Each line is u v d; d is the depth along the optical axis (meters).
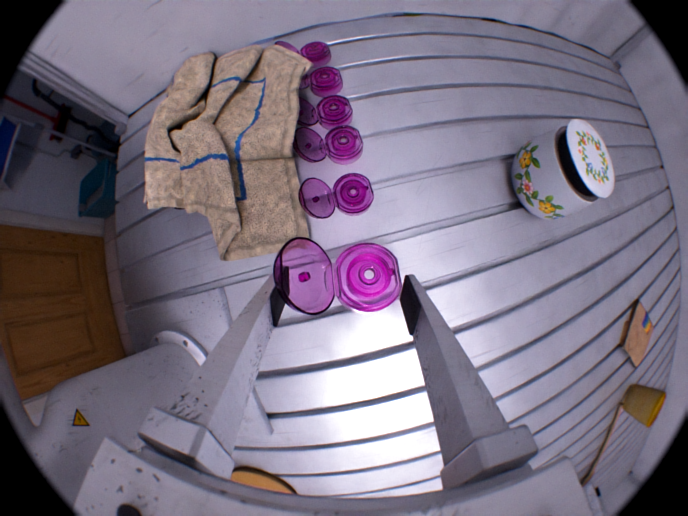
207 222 0.265
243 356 0.077
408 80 0.261
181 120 0.192
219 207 0.199
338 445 0.248
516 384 0.236
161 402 0.153
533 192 0.199
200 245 0.264
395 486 0.242
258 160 0.238
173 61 0.242
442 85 0.262
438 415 0.073
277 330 0.255
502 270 0.245
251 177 0.233
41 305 0.500
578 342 0.231
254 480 0.235
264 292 0.111
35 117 0.376
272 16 0.233
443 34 0.269
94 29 0.090
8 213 0.303
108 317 0.984
